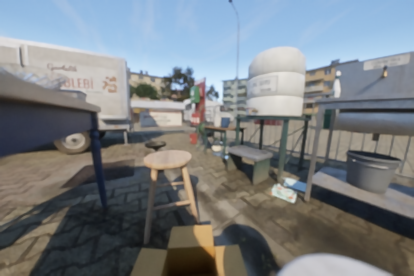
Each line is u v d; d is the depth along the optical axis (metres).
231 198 1.037
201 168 1.662
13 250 0.508
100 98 2.341
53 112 0.349
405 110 0.578
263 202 0.987
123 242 0.627
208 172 1.541
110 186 1.161
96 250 0.573
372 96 0.625
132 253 0.574
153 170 0.651
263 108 1.366
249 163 1.868
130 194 1.056
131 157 2.044
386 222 0.715
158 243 0.635
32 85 0.216
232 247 0.471
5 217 0.684
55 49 1.866
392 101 0.573
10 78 0.167
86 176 1.335
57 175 1.310
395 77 0.818
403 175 1.089
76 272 0.466
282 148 1.226
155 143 1.642
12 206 0.785
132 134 4.799
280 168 1.256
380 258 0.511
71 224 0.705
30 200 0.871
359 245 0.588
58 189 1.054
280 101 1.275
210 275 0.492
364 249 0.564
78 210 0.826
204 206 0.943
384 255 0.521
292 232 0.704
